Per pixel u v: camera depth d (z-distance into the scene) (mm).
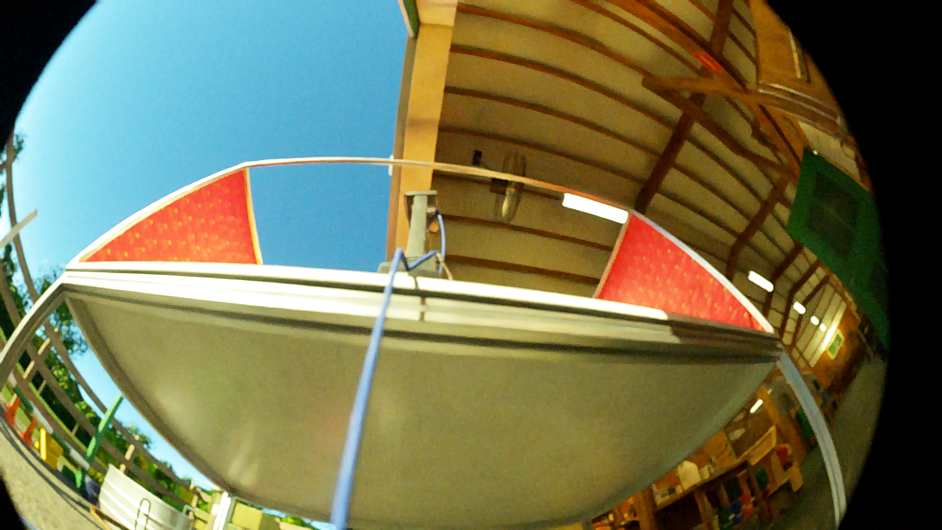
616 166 3630
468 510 869
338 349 369
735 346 311
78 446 1227
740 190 3054
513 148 3720
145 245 580
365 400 150
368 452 560
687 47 822
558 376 397
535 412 455
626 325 316
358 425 137
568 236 4314
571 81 2658
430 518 959
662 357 315
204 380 442
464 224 4265
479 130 3537
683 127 2533
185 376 442
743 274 4532
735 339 332
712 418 562
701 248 4319
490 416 460
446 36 1284
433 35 1281
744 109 1724
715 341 314
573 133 3341
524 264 4484
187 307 289
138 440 2526
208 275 298
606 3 1498
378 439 519
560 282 4592
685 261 809
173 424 626
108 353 422
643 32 1607
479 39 2391
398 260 280
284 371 404
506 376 395
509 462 586
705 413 530
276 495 938
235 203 1059
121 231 452
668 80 1701
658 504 1638
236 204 1069
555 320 311
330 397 438
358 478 673
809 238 769
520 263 4478
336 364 387
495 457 566
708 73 1559
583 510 1050
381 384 411
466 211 4198
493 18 2108
